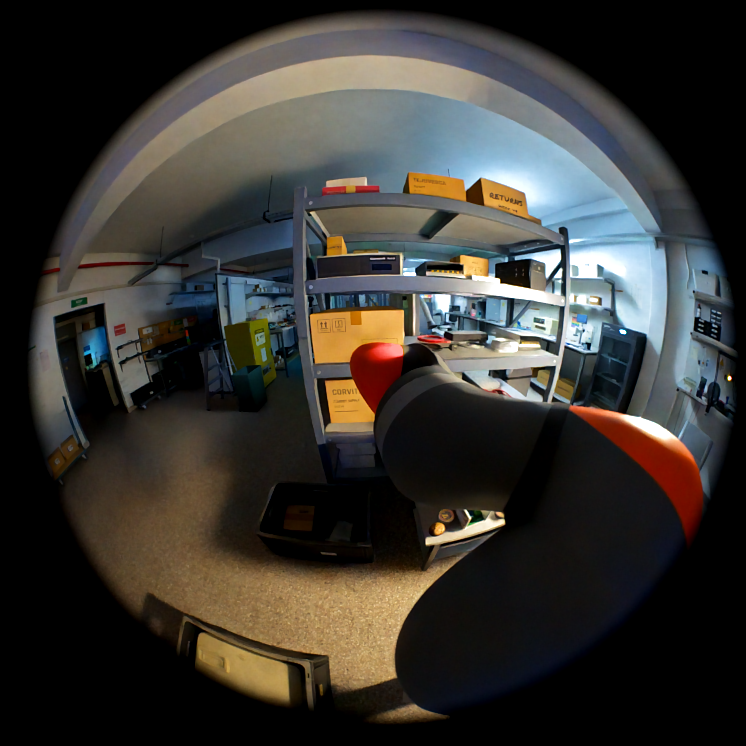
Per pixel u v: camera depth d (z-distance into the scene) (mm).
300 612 439
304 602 505
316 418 950
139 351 2084
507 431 112
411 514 1087
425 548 779
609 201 873
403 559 813
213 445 1613
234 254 3210
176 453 1334
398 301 2174
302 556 773
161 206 980
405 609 509
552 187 1363
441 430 143
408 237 1219
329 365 873
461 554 795
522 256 3304
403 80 277
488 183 695
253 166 1239
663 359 744
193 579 350
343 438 1003
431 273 908
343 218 914
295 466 1536
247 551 718
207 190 1277
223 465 1386
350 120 889
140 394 1827
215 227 2383
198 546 591
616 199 743
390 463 171
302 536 867
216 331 2497
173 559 385
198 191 1194
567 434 81
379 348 356
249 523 923
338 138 1138
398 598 576
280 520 919
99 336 1839
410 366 352
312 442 1867
